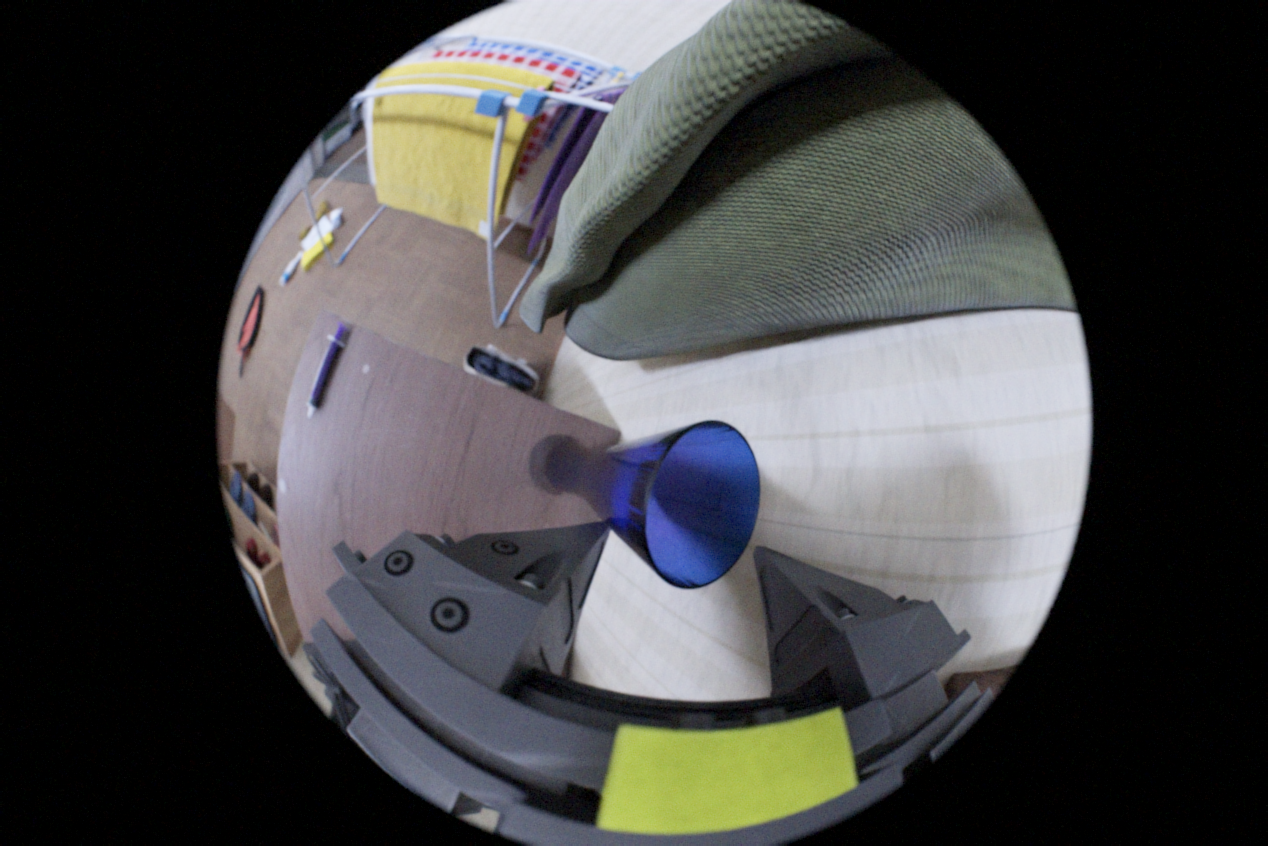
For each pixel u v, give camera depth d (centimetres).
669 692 12.1
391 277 57.0
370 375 13.7
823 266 6.5
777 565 7.7
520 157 29.7
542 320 15.6
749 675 9.2
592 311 14.3
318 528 7.7
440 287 72.3
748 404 17.0
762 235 6.3
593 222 6.8
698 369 22.7
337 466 10.7
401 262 58.8
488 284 85.3
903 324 9.0
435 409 18.1
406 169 19.6
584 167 6.2
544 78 11.9
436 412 18.1
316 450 8.9
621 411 32.4
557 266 10.8
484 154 24.9
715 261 8.1
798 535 11.3
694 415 21.2
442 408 18.5
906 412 8.4
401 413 15.9
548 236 95.4
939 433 6.7
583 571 6.5
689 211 6.6
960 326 5.9
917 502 6.9
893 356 9.4
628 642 17.4
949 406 6.4
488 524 20.2
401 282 60.6
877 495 8.6
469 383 20.2
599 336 16.7
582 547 7.2
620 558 22.6
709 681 10.7
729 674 10.1
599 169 5.9
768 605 7.2
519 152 28.5
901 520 7.2
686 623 14.2
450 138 17.7
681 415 22.6
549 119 26.1
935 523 5.8
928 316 7.6
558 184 34.0
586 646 21.6
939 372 7.0
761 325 11.8
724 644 11.5
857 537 8.7
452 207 36.8
